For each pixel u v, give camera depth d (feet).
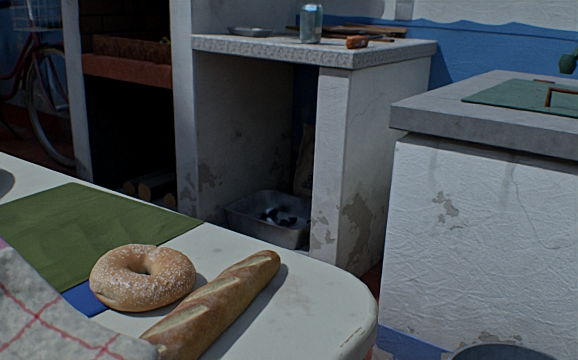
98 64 7.017
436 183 4.024
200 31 6.064
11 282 1.039
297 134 8.041
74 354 0.949
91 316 1.384
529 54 5.988
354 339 1.349
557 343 3.827
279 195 7.536
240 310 1.391
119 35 7.484
